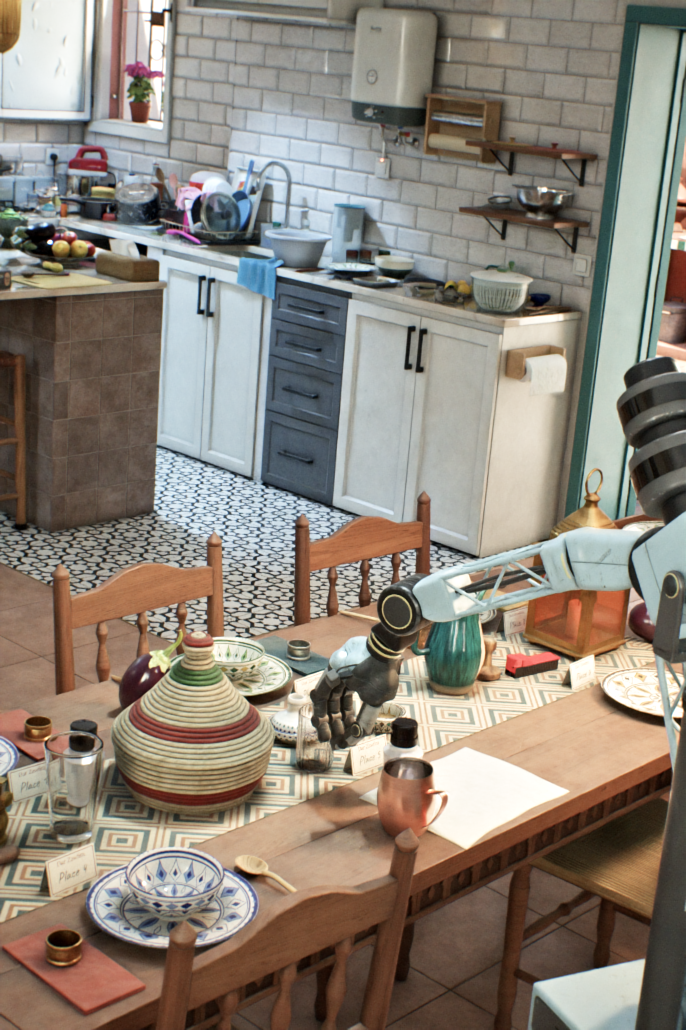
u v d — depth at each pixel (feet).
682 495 6.078
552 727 9.713
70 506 20.361
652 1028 6.521
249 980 6.488
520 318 20.033
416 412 21.005
